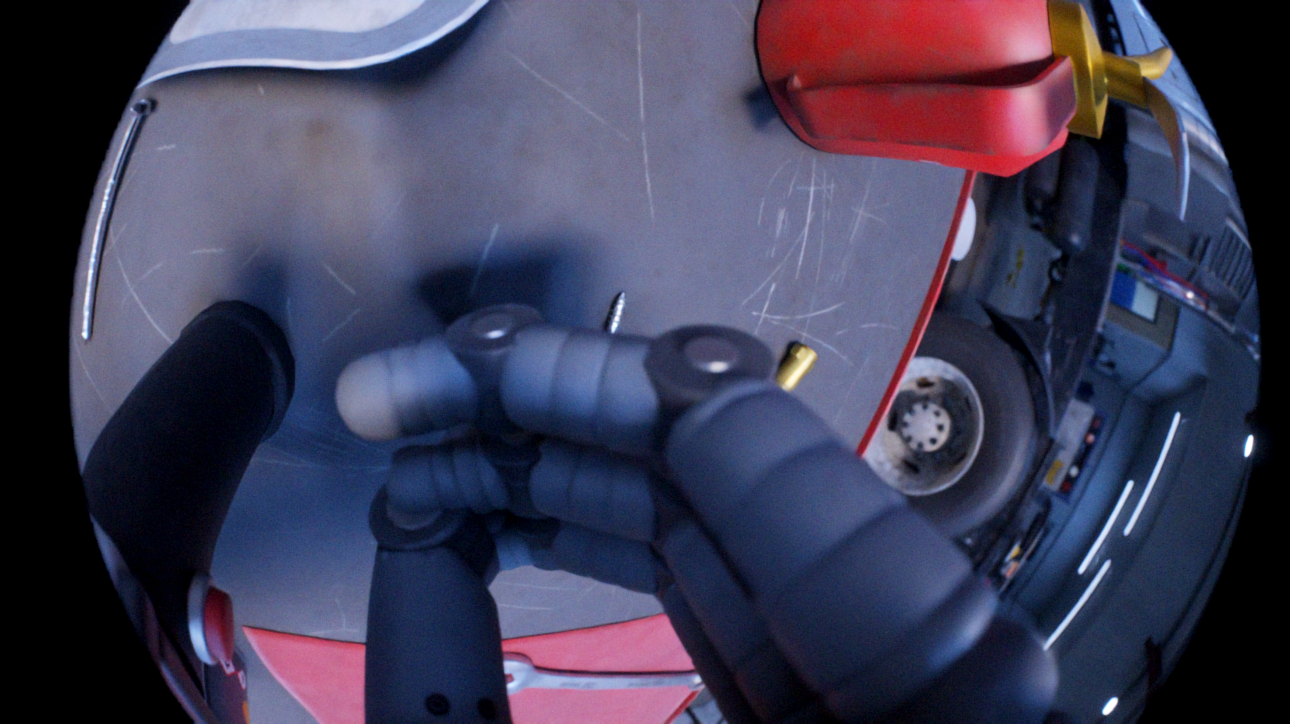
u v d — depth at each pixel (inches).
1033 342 64.76
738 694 2.17
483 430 2.54
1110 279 53.45
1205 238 33.21
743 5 4.75
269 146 2.71
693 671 13.07
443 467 2.67
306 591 4.59
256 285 3.18
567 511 2.74
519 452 2.80
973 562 69.42
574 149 4.64
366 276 3.94
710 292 6.56
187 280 2.55
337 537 4.70
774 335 7.72
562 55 4.04
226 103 2.11
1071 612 175.47
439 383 2.22
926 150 4.46
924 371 66.91
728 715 2.16
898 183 8.10
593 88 4.41
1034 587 277.97
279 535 4.13
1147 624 82.85
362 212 3.65
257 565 3.96
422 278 4.32
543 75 4.05
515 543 3.24
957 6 2.49
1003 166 3.78
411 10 2.62
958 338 58.29
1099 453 257.39
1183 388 129.90
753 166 6.03
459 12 2.22
